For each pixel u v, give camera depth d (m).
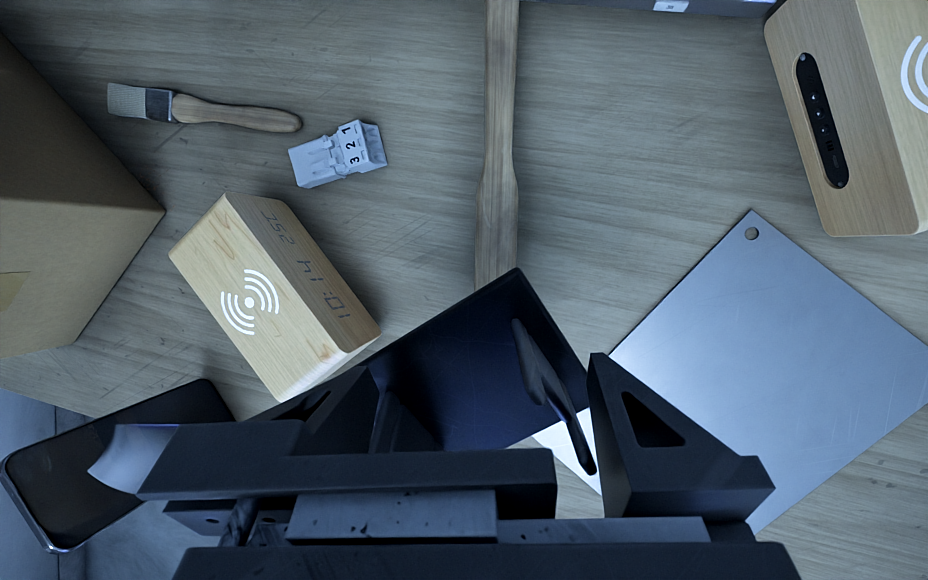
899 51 0.194
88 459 0.282
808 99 0.247
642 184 0.292
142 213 0.358
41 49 0.381
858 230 0.243
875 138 0.210
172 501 0.090
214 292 0.296
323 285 0.317
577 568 0.062
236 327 0.296
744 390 0.297
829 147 0.244
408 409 0.165
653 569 0.061
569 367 0.155
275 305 0.287
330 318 0.296
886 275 0.269
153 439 0.325
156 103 0.352
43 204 0.286
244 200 0.300
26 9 0.377
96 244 0.347
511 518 0.085
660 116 0.283
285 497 0.081
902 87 0.195
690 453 0.098
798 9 0.228
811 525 0.303
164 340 0.403
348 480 0.078
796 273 0.278
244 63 0.341
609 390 0.115
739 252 0.284
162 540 1.692
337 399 0.112
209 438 0.089
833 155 0.243
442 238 0.328
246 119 0.338
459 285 0.332
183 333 0.397
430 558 0.066
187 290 0.388
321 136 0.337
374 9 0.312
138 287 0.400
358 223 0.342
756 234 0.282
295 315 0.285
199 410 0.371
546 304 0.319
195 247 0.293
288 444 0.086
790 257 0.278
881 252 0.268
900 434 0.282
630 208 0.296
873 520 0.294
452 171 0.319
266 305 0.288
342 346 0.286
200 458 0.086
